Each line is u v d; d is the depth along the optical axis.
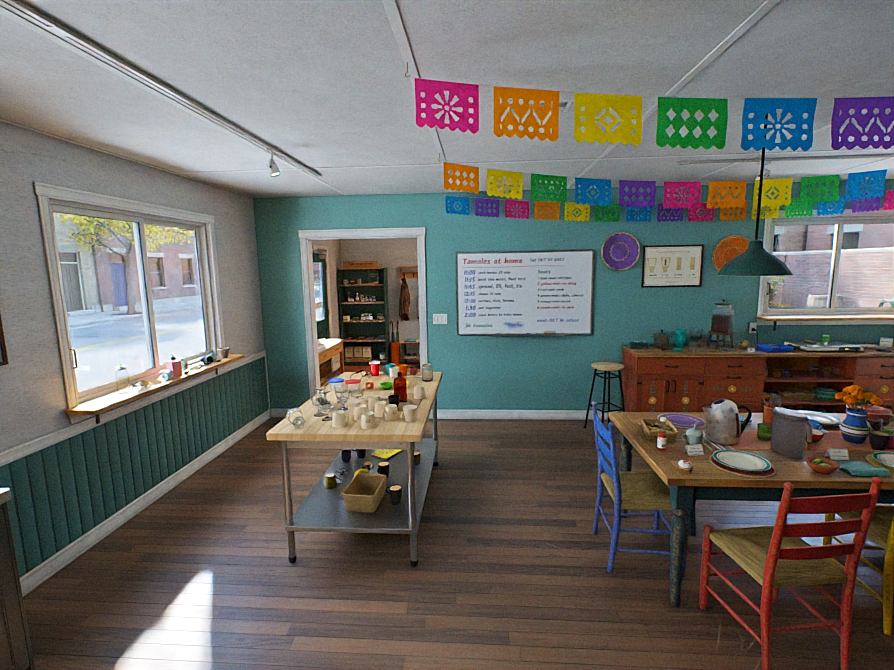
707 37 1.635
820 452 2.421
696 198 3.181
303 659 2.047
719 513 3.179
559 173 4.018
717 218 4.739
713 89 2.128
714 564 2.643
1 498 1.784
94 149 2.963
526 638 2.141
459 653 2.065
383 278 7.926
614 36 1.617
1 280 2.391
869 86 2.124
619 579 2.531
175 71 1.839
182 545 2.914
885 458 2.301
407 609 2.336
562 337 5.040
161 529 3.099
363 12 1.438
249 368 4.939
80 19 1.450
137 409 3.320
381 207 4.974
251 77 1.909
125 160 3.236
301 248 5.089
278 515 3.251
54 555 2.667
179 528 3.107
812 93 2.200
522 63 1.820
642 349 4.738
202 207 4.134
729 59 1.816
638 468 3.899
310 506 2.897
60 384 2.723
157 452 3.526
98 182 3.005
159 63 1.766
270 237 5.113
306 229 5.070
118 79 1.906
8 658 1.834
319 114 2.379
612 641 2.116
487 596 2.418
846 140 1.665
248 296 4.948
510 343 5.092
